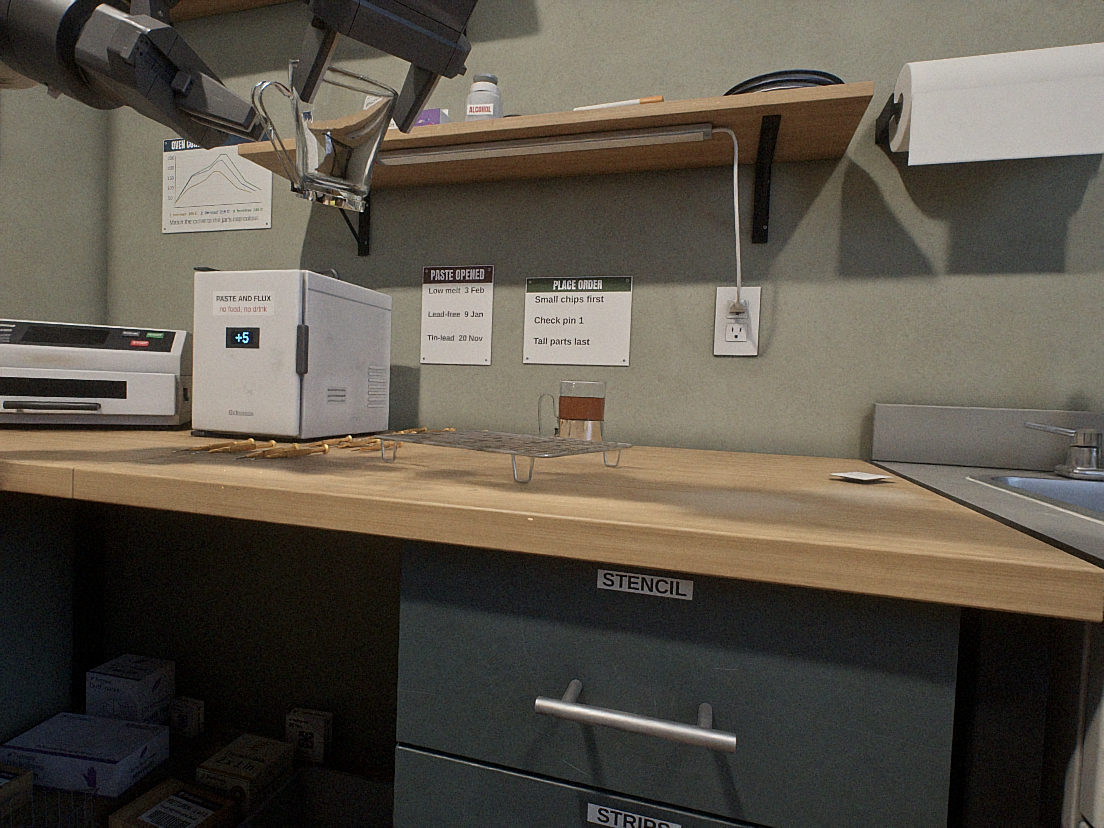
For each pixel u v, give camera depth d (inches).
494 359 44.78
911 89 32.01
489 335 44.71
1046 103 30.31
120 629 56.19
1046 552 14.78
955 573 14.22
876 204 37.26
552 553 17.07
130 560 55.62
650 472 27.13
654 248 41.21
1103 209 33.99
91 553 52.88
